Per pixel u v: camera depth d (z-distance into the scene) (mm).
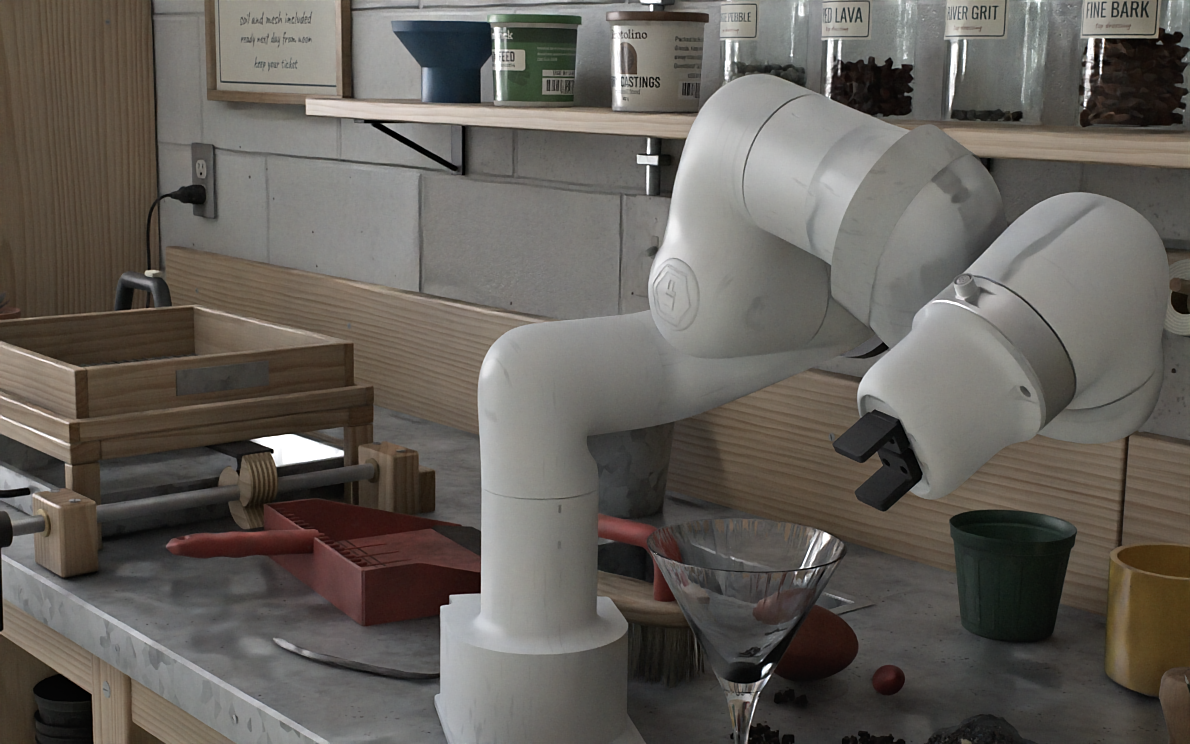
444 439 2147
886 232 855
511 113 1829
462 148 2175
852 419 1690
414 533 1697
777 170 914
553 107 1866
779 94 941
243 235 2645
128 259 2826
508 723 1147
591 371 1145
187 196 2689
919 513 1637
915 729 1225
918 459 784
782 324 995
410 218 2292
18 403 1688
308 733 1199
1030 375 767
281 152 2532
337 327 2413
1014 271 785
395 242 2325
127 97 2786
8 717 2027
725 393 1176
